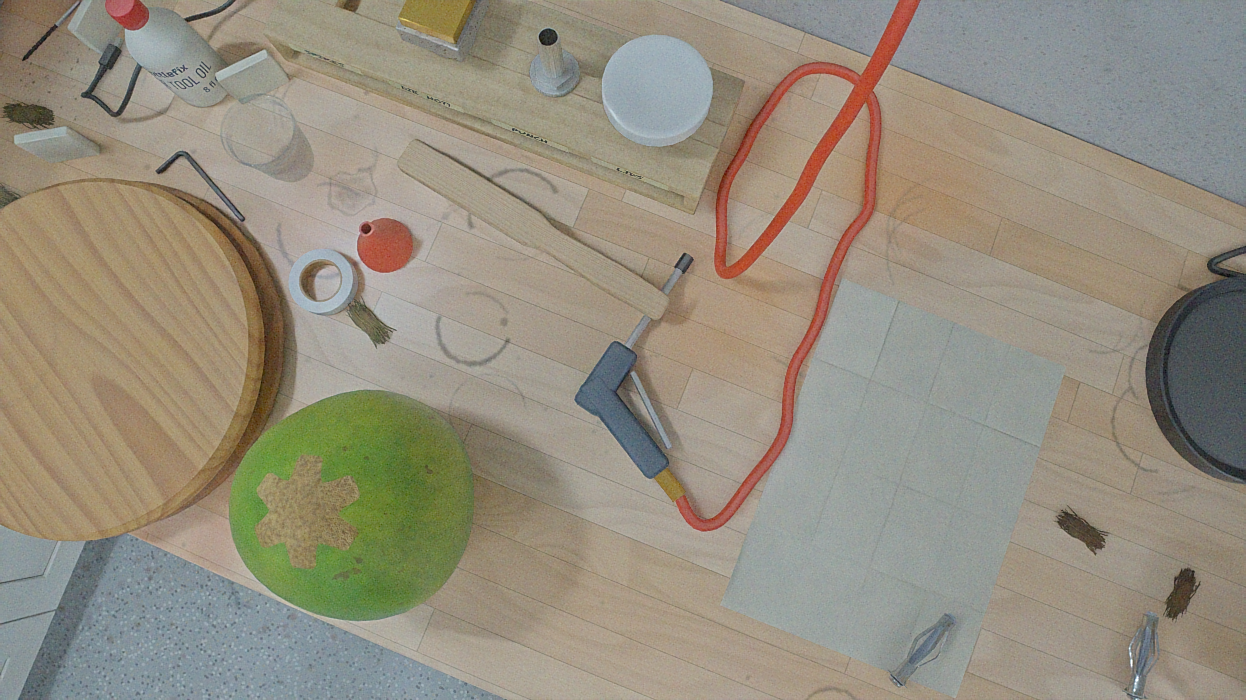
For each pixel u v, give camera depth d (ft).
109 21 2.375
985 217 2.360
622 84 2.076
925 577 2.222
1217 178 2.302
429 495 1.754
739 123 2.396
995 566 2.226
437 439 1.862
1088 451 2.270
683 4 2.446
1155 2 1.778
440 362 2.300
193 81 2.248
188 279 2.170
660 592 2.217
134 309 2.159
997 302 2.326
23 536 4.264
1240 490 2.255
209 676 5.066
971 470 2.261
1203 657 2.194
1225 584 2.220
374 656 5.088
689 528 2.240
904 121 2.398
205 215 2.275
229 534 2.234
